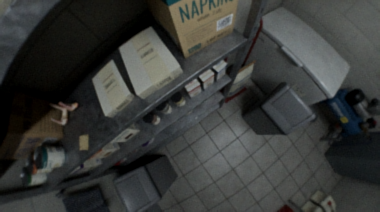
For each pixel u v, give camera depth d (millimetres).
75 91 486
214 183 1346
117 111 394
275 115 839
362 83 636
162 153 1561
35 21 65
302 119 692
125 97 370
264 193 1192
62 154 374
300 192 1083
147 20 520
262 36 980
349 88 796
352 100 661
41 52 297
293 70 889
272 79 1225
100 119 410
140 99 401
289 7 965
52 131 377
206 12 281
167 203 1350
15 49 64
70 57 406
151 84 357
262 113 966
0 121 241
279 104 796
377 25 325
